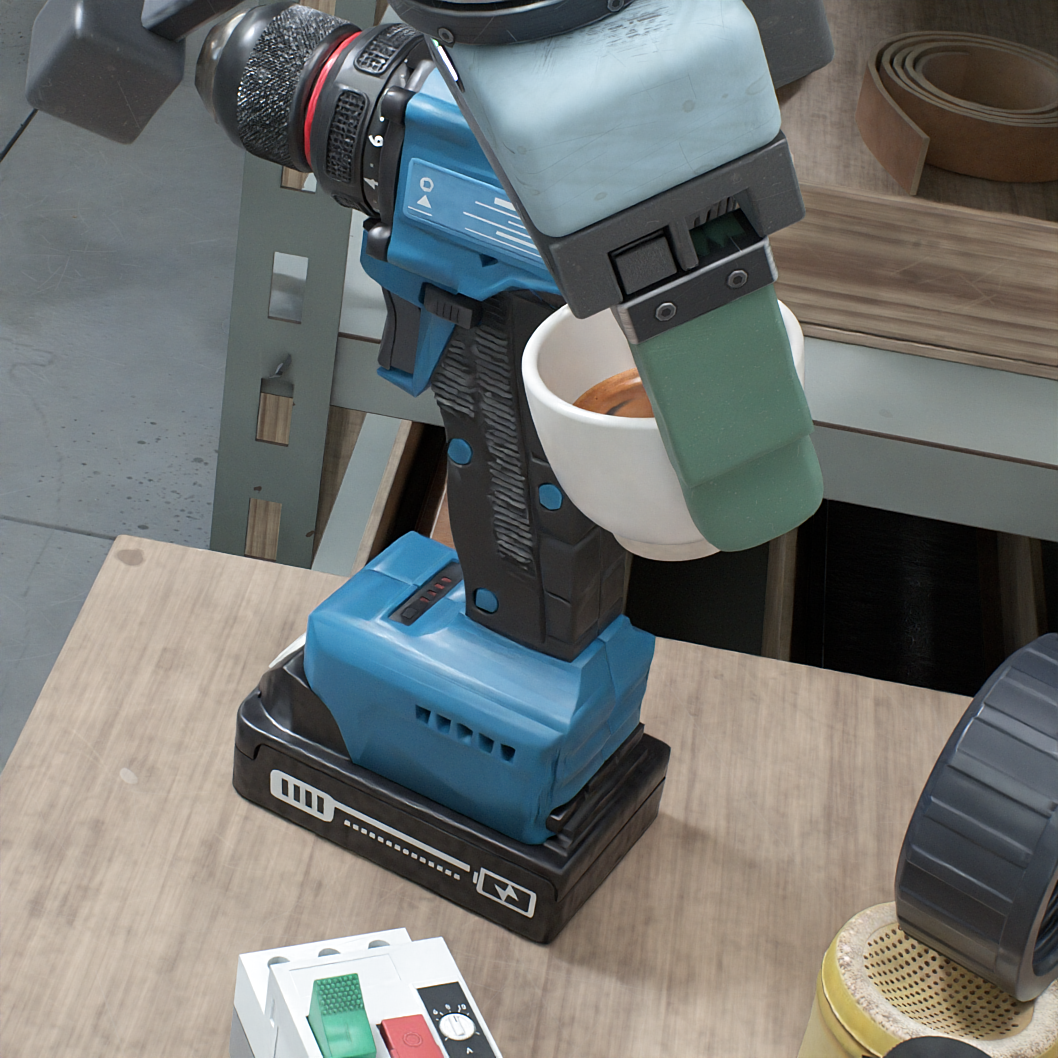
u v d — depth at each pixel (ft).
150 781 2.534
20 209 10.533
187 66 11.964
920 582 4.203
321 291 2.849
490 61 1.510
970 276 2.943
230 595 2.819
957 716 2.795
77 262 10.206
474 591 2.362
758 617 4.131
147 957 2.324
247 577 2.853
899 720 2.775
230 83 2.243
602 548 2.331
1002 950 2.046
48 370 9.470
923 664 4.005
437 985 2.030
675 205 1.538
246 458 2.976
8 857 2.414
